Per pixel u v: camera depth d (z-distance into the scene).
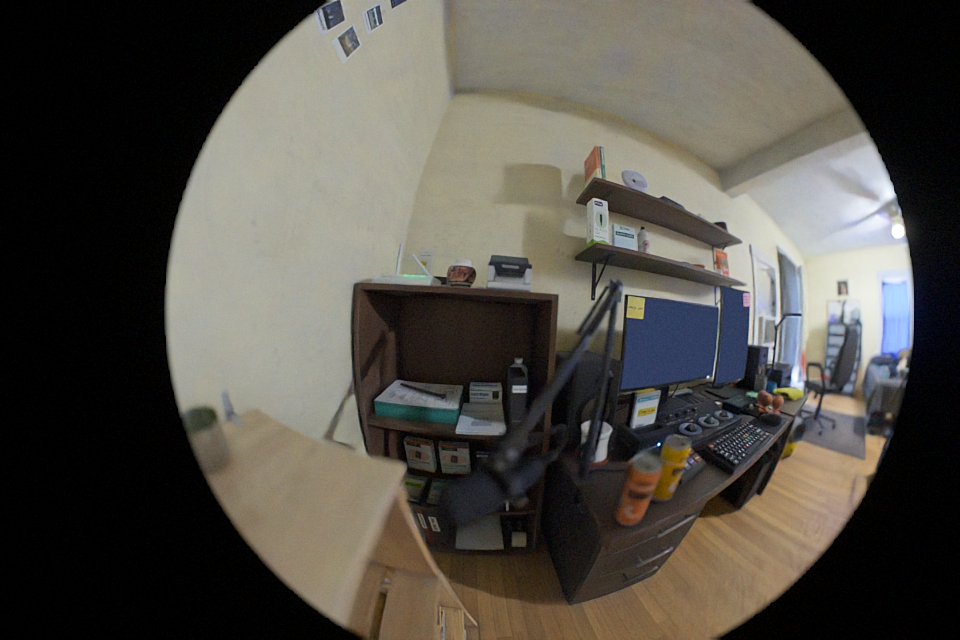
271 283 0.186
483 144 0.880
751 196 1.372
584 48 0.546
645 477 0.251
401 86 0.377
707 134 0.922
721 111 0.665
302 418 0.240
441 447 0.723
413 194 0.804
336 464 0.132
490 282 0.571
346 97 0.200
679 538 0.350
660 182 1.103
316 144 0.198
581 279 0.973
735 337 0.870
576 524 0.424
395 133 0.491
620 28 0.368
